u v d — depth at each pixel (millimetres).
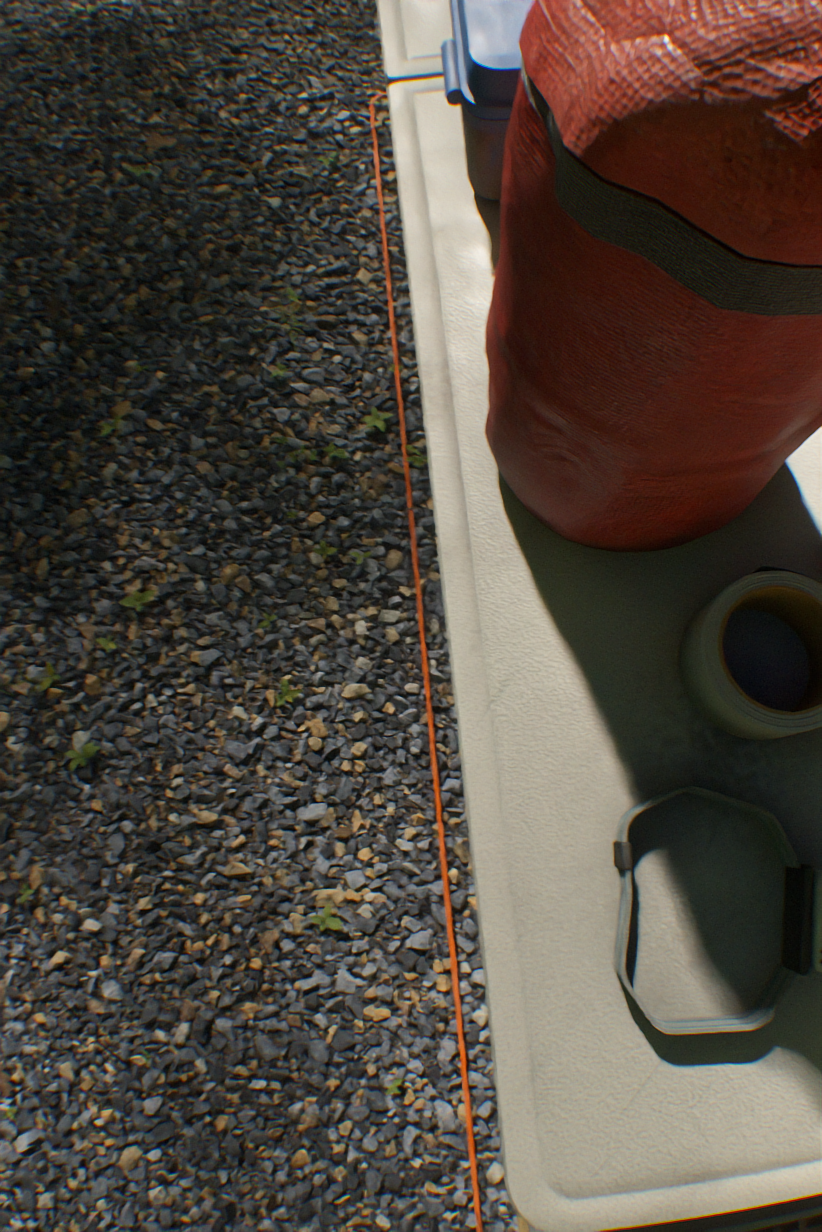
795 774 442
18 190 1601
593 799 447
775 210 188
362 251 1473
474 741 461
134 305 1478
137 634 1285
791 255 201
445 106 608
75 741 1237
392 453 1351
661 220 221
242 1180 1036
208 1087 1076
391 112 613
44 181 1602
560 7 213
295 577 1289
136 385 1430
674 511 397
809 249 197
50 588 1321
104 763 1222
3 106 1707
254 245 1502
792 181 180
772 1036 403
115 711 1246
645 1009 390
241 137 1584
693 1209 379
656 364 285
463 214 573
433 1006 1089
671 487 371
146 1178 1044
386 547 1299
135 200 1560
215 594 1287
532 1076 408
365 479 1334
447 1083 1060
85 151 1620
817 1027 402
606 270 256
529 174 265
